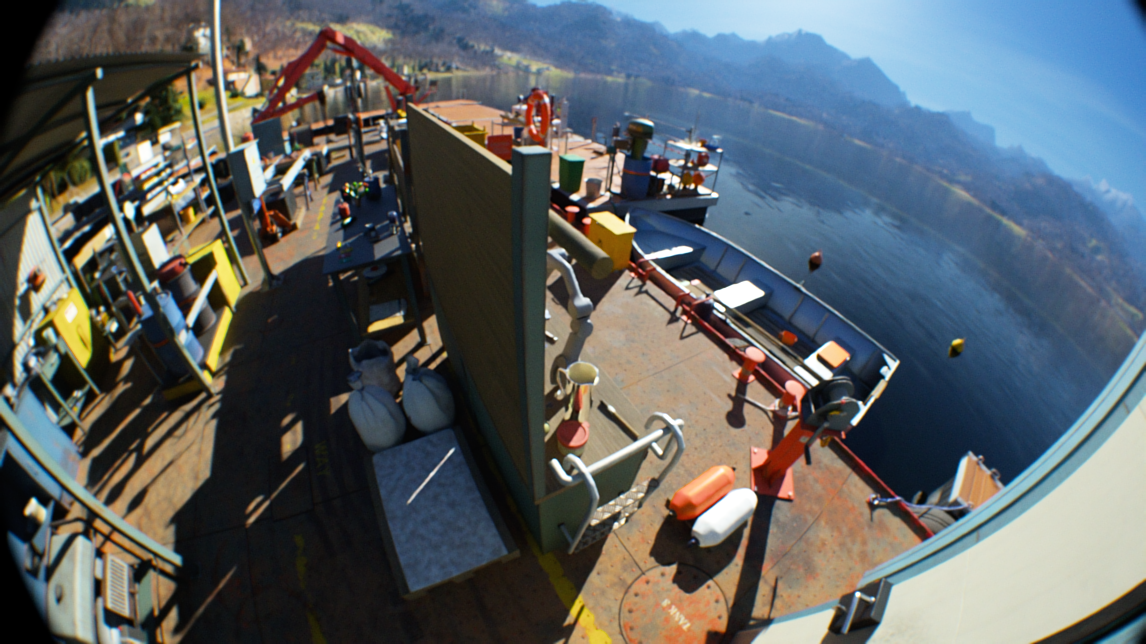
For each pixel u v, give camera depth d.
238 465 1.439
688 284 4.165
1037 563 0.198
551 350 1.509
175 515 0.995
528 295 0.511
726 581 1.454
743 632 1.163
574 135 9.922
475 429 2.040
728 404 2.415
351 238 2.108
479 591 1.321
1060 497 0.222
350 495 1.548
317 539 1.301
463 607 1.244
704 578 1.465
